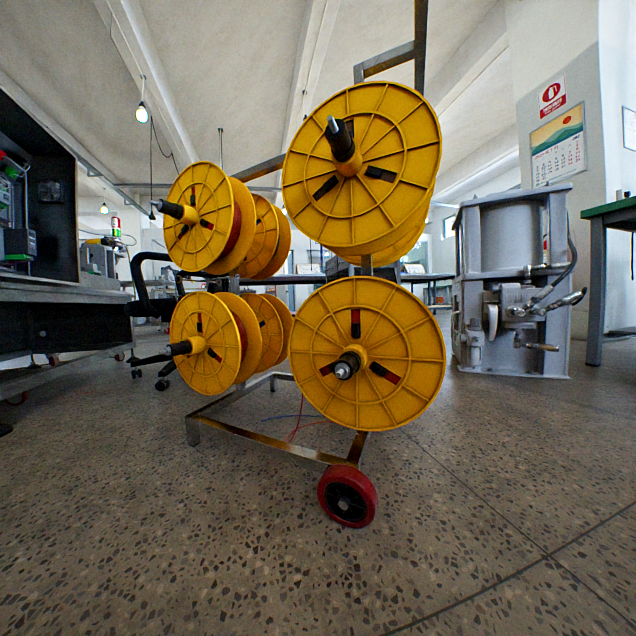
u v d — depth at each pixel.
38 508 0.339
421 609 0.220
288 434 0.606
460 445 0.515
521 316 0.874
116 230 1.571
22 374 0.752
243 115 3.369
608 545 0.254
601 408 0.599
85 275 1.107
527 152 1.776
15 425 0.615
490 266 1.007
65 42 1.997
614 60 1.294
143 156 4.095
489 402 0.718
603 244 0.912
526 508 0.330
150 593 0.236
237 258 0.624
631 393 0.663
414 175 0.340
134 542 0.301
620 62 1.311
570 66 1.401
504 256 0.962
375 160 0.364
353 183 0.384
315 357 0.445
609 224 0.933
